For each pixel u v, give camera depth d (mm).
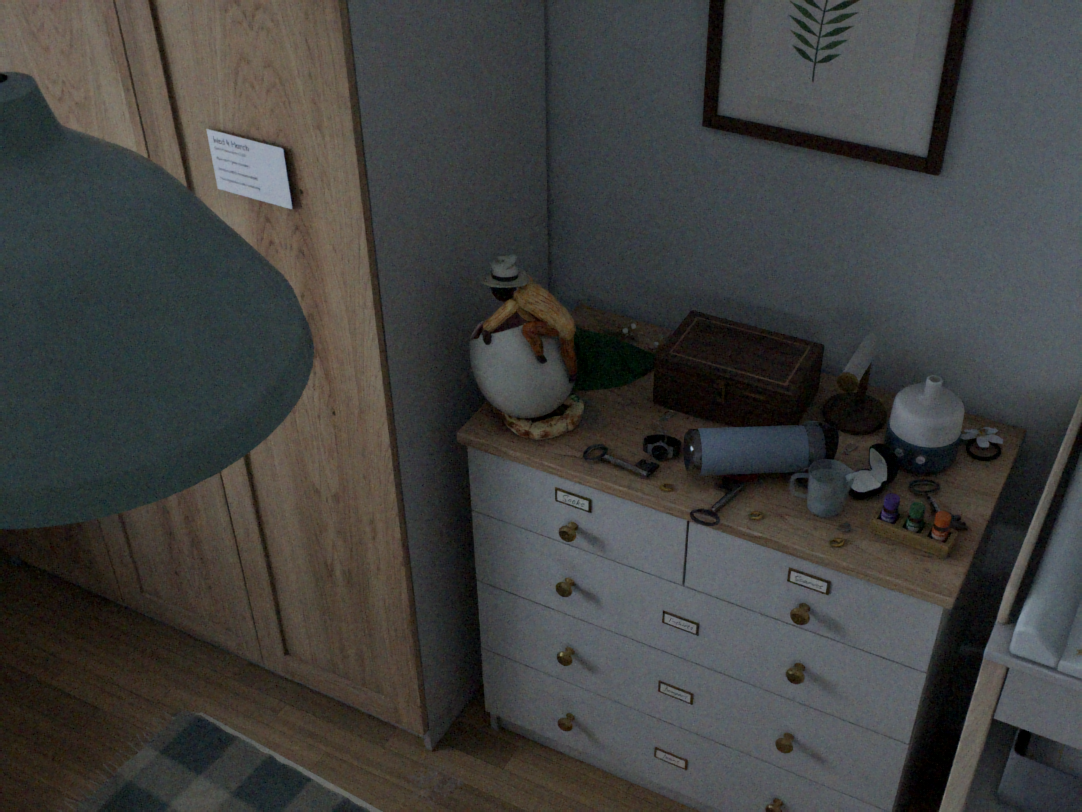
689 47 2281
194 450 788
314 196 2079
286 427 2461
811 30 2147
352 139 1962
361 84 1931
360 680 2855
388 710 2855
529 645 2669
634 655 2526
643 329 2629
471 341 2284
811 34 2151
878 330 2425
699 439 2204
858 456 2318
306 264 2178
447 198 2249
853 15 2100
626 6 2294
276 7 1897
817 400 2444
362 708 2903
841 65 2157
